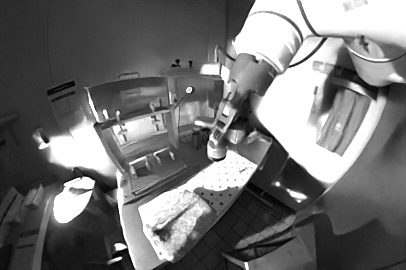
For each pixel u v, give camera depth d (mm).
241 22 576
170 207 277
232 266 405
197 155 577
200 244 609
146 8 265
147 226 209
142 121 606
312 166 542
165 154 485
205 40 649
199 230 213
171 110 475
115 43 284
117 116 242
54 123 169
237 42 108
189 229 211
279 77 592
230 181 410
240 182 401
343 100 240
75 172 191
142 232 193
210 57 769
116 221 307
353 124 207
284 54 75
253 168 475
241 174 443
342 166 316
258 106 835
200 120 203
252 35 79
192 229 212
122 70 387
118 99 280
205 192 360
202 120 201
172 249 153
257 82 109
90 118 344
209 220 243
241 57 108
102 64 291
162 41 456
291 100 584
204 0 418
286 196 793
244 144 690
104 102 244
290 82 541
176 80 658
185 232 202
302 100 514
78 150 316
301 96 511
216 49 143
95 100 216
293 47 67
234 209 944
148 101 372
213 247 583
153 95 377
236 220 823
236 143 694
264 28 65
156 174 380
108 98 250
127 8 201
